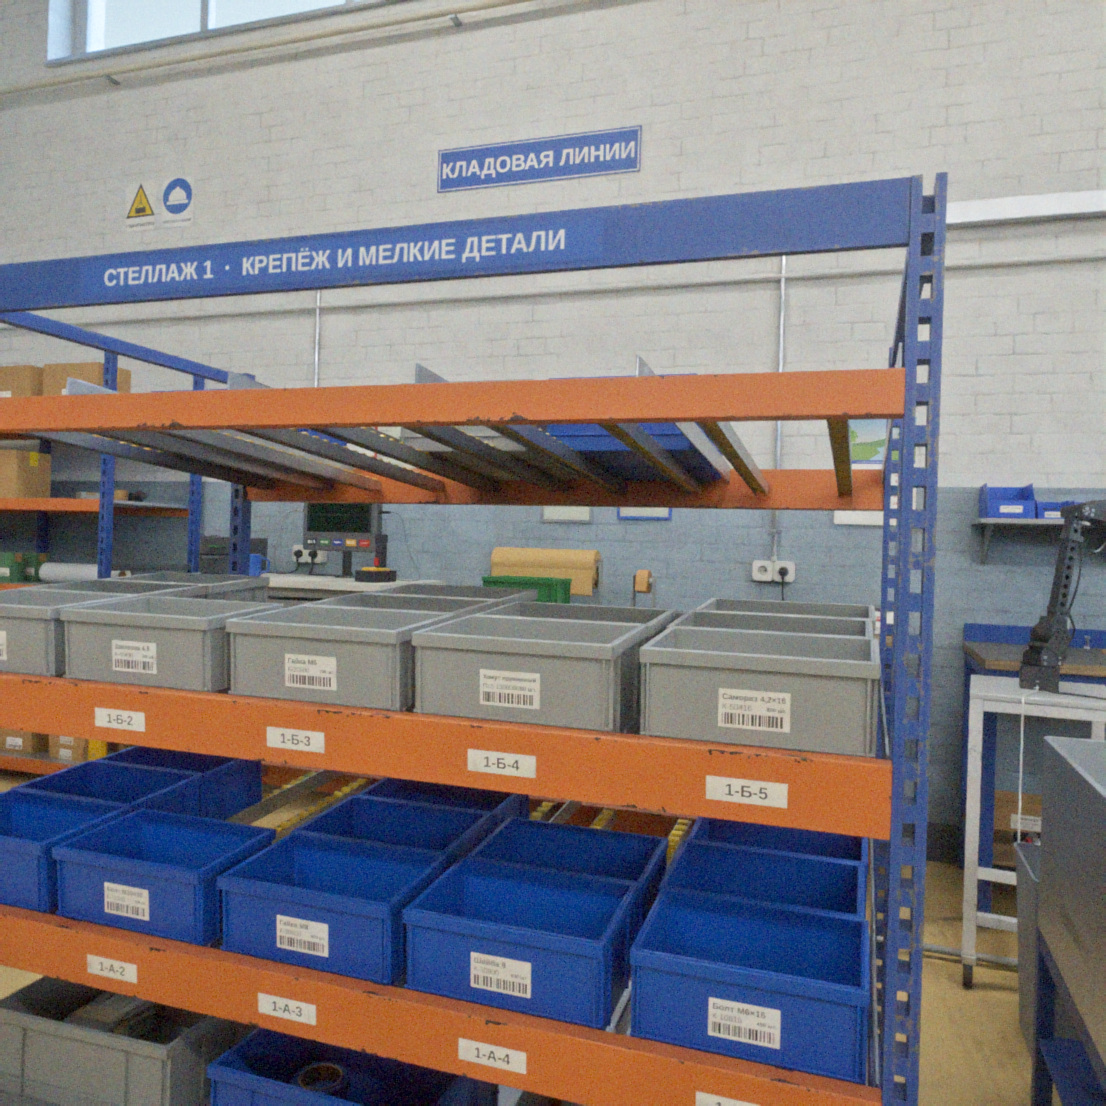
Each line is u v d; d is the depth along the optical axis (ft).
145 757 6.965
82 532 15.939
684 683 3.864
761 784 3.664
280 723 4.408
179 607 5.456
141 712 4.684
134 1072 5.065
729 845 5.064
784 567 11.856
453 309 13.650
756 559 12.161
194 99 15.245
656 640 4.087
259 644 4.562
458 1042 4.089
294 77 14.606
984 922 7.979
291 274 4.441
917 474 3.498
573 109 13.063
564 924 4.664
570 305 13.049
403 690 4.410
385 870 4.992
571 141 13.057
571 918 4.649
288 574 14.038
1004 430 11.201
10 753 13.867
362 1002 4.243
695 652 3.818
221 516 14.984
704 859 5.074
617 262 3.907
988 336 11.269
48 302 4.948
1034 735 11.060
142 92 15.604
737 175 12.293
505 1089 5.510
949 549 11.390
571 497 7.160
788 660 3.694
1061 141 11.028
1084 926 4.951
